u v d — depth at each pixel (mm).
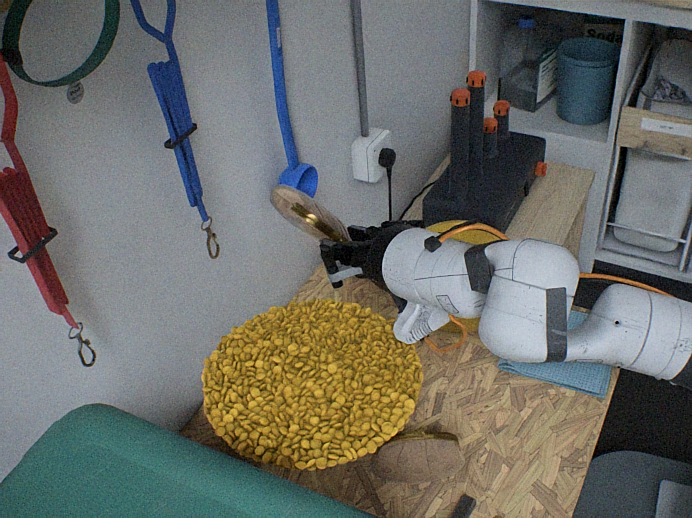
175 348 1071
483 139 1724
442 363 1205
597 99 1911
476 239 1284
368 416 812
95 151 827
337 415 809
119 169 871
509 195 1618
